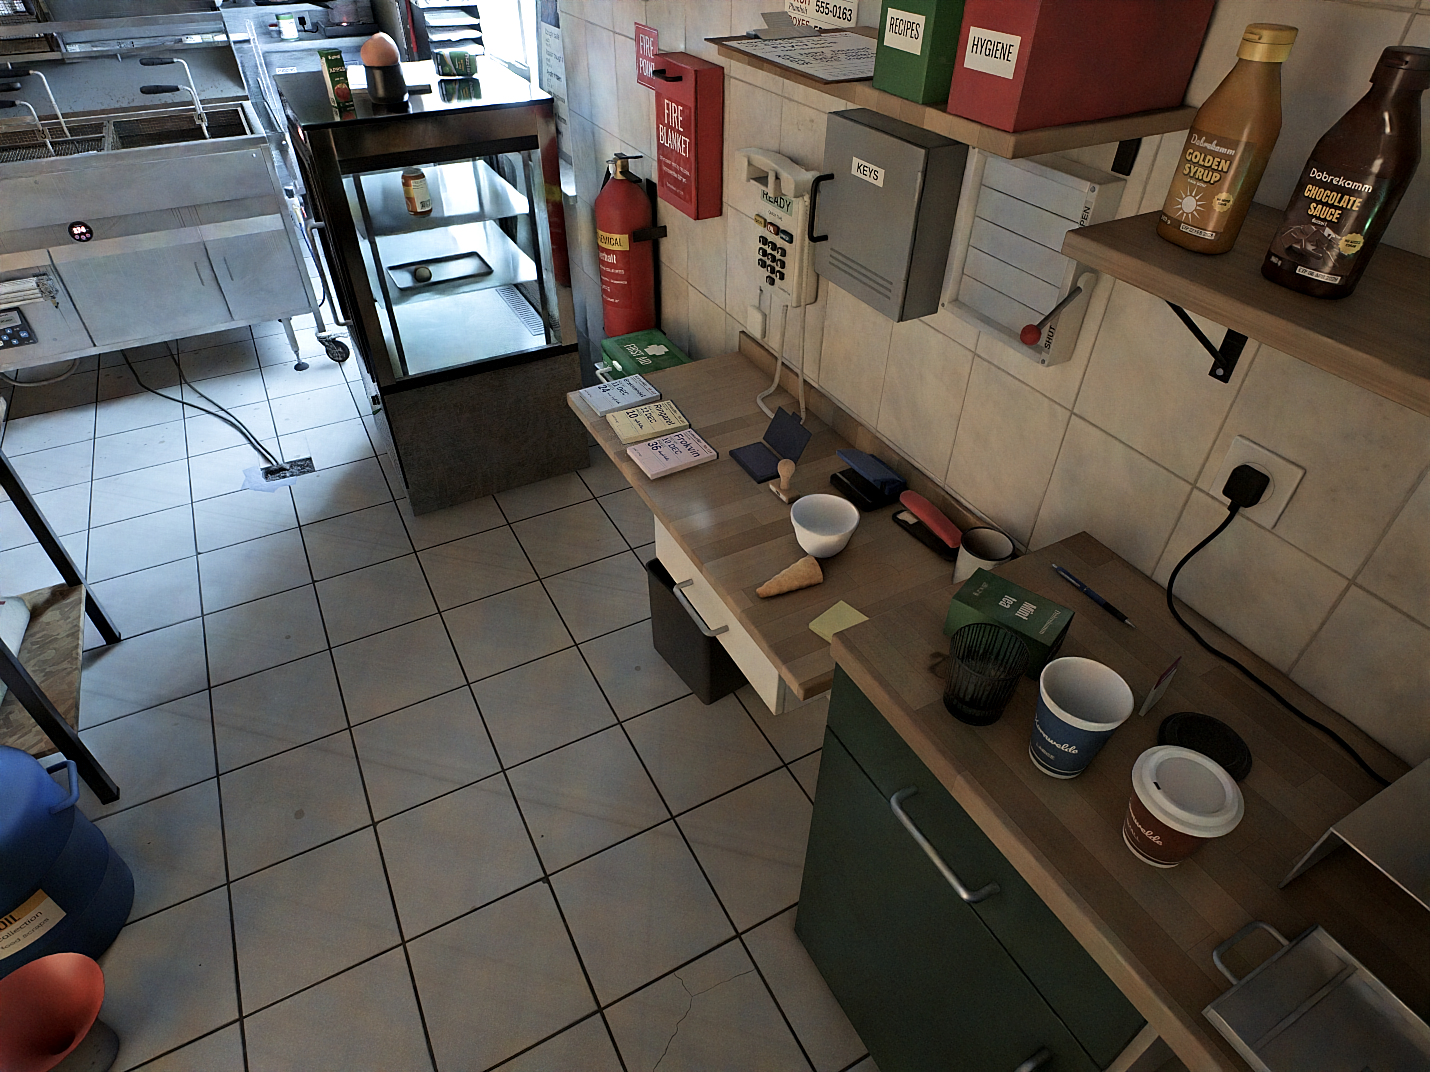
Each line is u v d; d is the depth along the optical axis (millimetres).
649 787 1933
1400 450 824
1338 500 891
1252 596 1013
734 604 1318
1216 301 691
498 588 2448
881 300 1339
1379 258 750
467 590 2441
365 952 1640
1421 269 731
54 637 1988
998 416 1304
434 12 3958
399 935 1667
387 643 2277
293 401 3264
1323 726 933
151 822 1855
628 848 1815
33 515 1984
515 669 2208
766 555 1407
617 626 2332
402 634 2303
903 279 1277
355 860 1789
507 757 1994
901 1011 1239
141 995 1574
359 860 1789
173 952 1636
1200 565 1064
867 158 1266
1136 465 1105
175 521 2680
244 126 3084
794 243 1550
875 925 1229
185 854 1796
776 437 1625
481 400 2518
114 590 2431
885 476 1475
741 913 1706
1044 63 775
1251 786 879
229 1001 1568
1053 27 757
